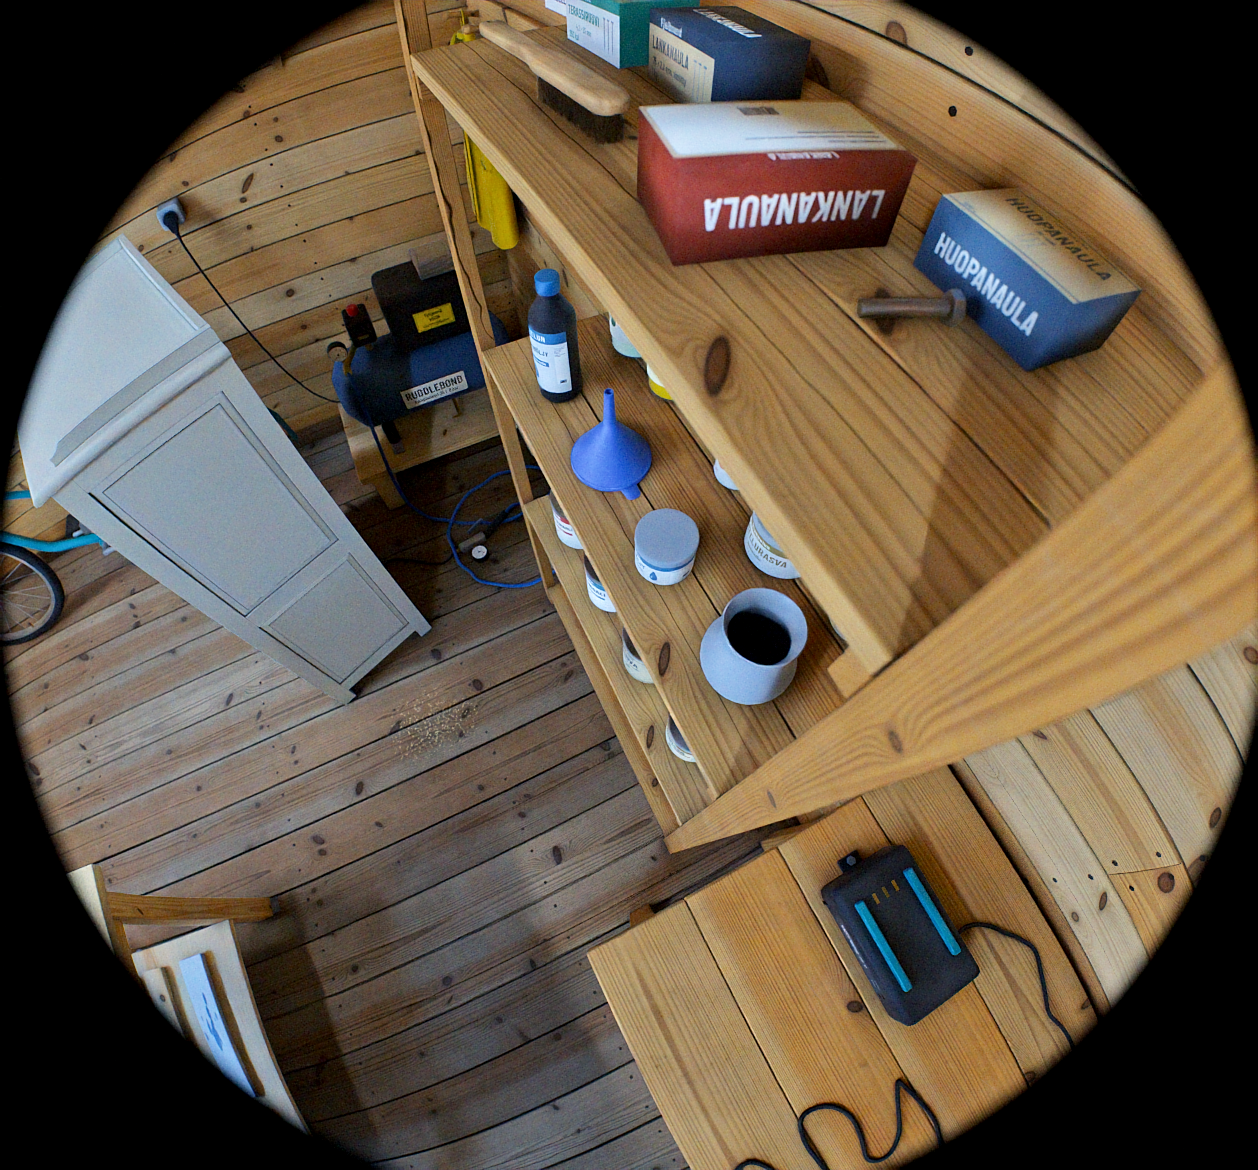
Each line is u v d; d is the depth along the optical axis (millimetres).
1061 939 611
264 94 1107
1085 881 547
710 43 356
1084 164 298
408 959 1288
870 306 281
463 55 494
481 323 844
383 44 1153
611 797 1486
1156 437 88
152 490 793
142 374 682
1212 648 90
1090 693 123
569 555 1201
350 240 1542
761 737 606
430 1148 1088
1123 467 97
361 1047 1202
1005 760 615
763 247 309
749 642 651
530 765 1520
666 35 399
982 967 593
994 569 218
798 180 276
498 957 1299
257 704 1580
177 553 892
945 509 231
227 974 1083
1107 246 315
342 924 1319
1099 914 537
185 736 1526
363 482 1733
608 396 672
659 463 781
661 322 283
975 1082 529
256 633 1150
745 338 279
